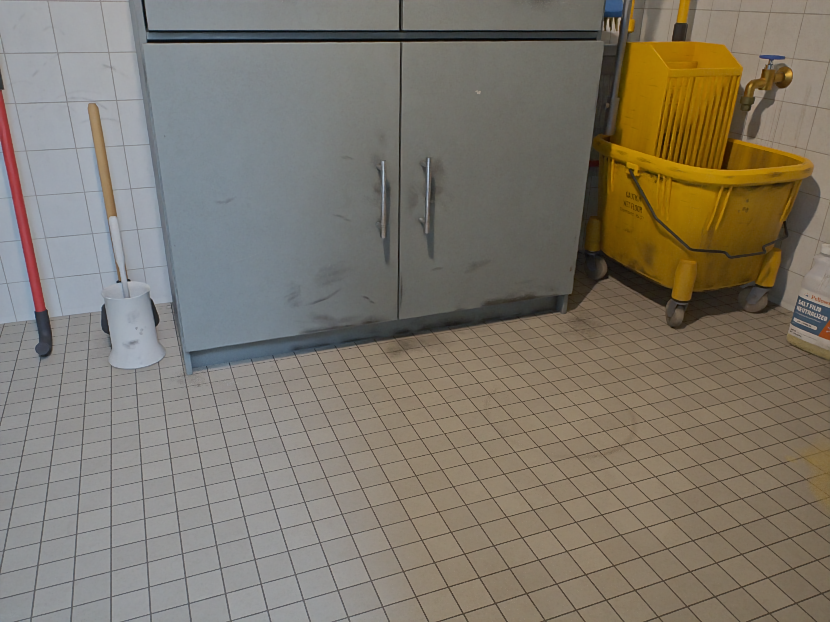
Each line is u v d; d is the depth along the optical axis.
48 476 1.215
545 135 1.603
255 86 1.324
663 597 0.995
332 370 1.574
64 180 1.677
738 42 1.954
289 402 1.448
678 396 1.498
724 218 1.657
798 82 1.798
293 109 1.367
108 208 1.627
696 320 1.854
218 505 1.155
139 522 1.115
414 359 1.628
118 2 1.568
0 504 1.148
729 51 1.830
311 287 1.541
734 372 1.599
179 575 1.016
